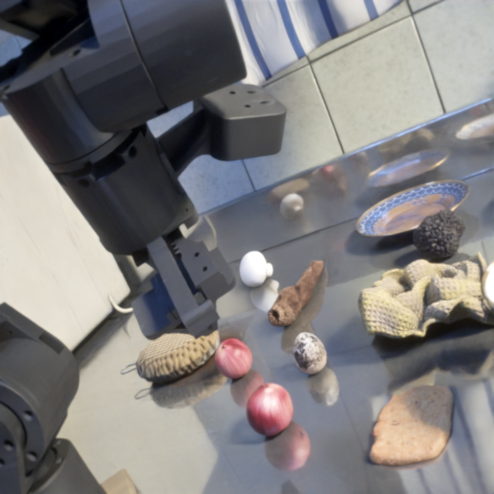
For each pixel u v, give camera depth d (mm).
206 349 457
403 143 612
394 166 628
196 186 757
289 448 300
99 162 225
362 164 640
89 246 757
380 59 603
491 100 558
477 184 568
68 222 728
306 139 675
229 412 371
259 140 257
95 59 181
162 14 179
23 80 187
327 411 316
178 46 185
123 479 323
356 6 465
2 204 620
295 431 313
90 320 713
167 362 450
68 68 181
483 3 539
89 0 184
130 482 324
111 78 185
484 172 595
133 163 226
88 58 181
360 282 476
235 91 271
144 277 828
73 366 280
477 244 429
